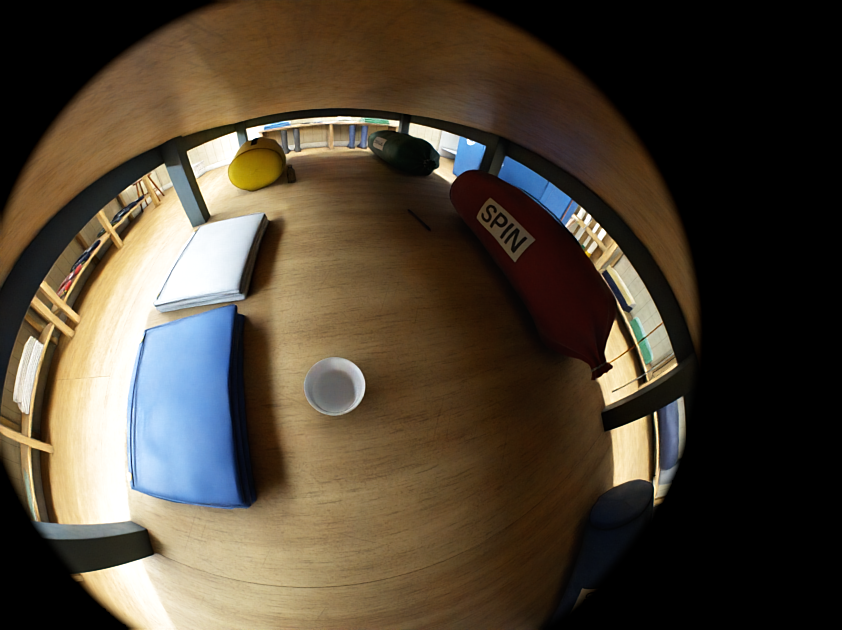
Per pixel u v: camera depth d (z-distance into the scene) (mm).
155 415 250
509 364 346
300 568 177
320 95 275
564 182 268
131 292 743
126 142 81
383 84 146
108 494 259
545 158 272
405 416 308
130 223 1435
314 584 159
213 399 275
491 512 206
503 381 329
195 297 390
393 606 123
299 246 519
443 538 196
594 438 216
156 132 132
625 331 618
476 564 150
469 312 411
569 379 314
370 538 209
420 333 384
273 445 285
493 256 466
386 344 373
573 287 228
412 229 571
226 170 1824
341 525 222
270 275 465
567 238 243
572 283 230
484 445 273
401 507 234
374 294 432
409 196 717
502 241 384
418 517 223
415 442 286
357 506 239
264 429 297
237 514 221
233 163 618
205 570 142
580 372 319
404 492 247
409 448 282
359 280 452
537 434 265
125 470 215
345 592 150
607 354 529
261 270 475
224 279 402
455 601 105
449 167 1849
